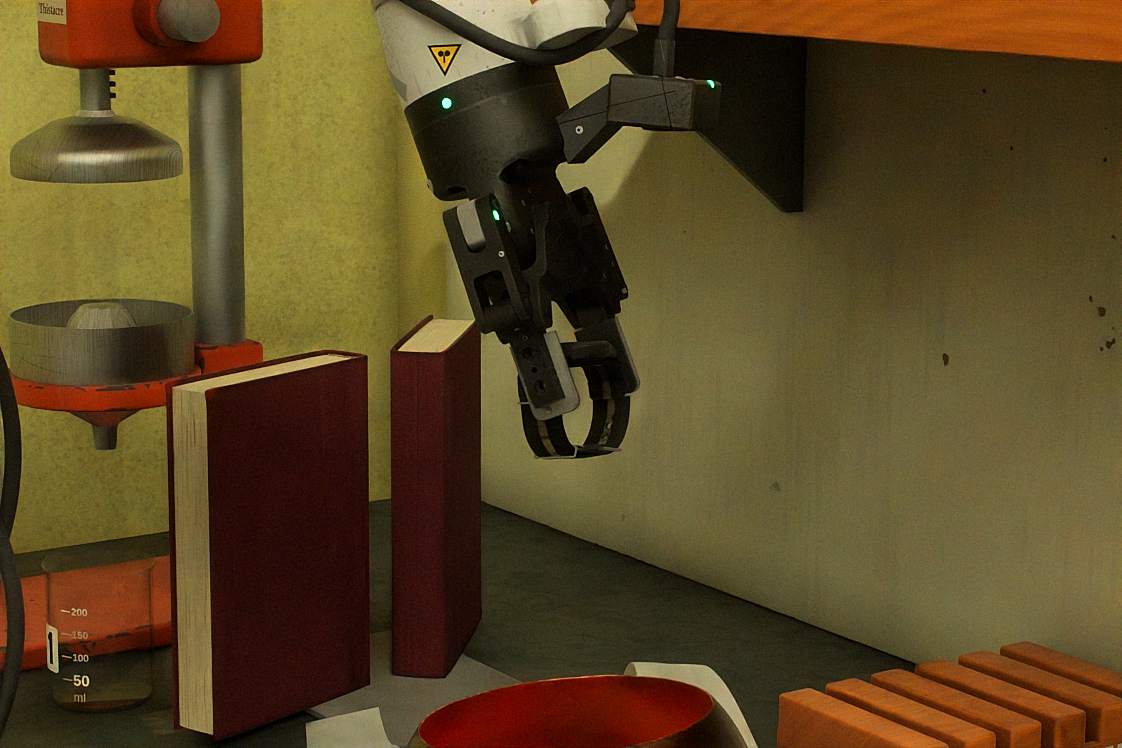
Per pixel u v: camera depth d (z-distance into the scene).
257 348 1.863
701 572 1.961
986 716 1.495
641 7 1.545
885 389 1.761
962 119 1.670
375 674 1.722
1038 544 1.652
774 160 1.793
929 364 1.721
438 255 2.278
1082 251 1.593
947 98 1.680
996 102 1.643
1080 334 1.602
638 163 1.974
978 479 1.693
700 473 1.949
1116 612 1.601
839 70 1.767
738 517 1.915
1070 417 1.617
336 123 2.281
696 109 1.168
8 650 1.127
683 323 1.947
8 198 2.119
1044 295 1.625
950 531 1.721
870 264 1.761
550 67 1.208
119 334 1.759
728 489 1.921
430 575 1.701
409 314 2.331
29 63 2.110
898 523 1.764
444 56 1.186
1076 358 1.607
